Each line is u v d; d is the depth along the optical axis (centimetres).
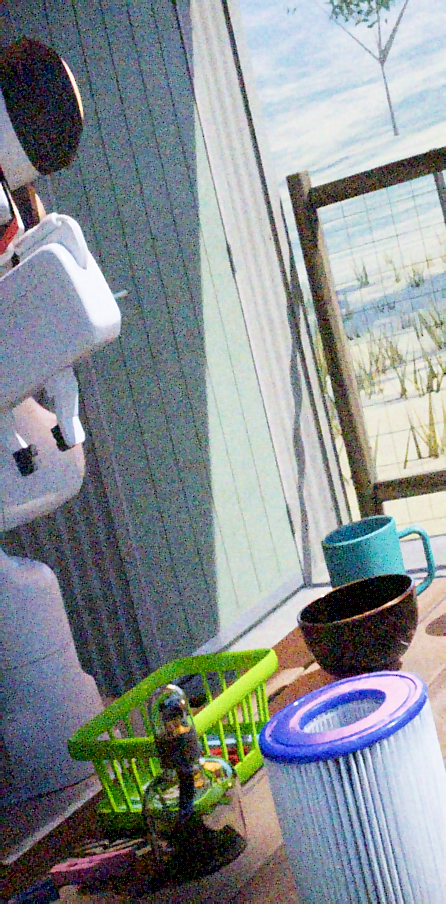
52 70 112.6
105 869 104.9
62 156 114.3
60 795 166.7
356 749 76.2
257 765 117.2
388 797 76.9
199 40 476.3
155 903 98.6
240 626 448.0
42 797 167.7
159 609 414.2
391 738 77.1
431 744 80.0
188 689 414.0
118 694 392.4
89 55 421.9
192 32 472.5
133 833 112.1
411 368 954.2
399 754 77.8
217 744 122.2
